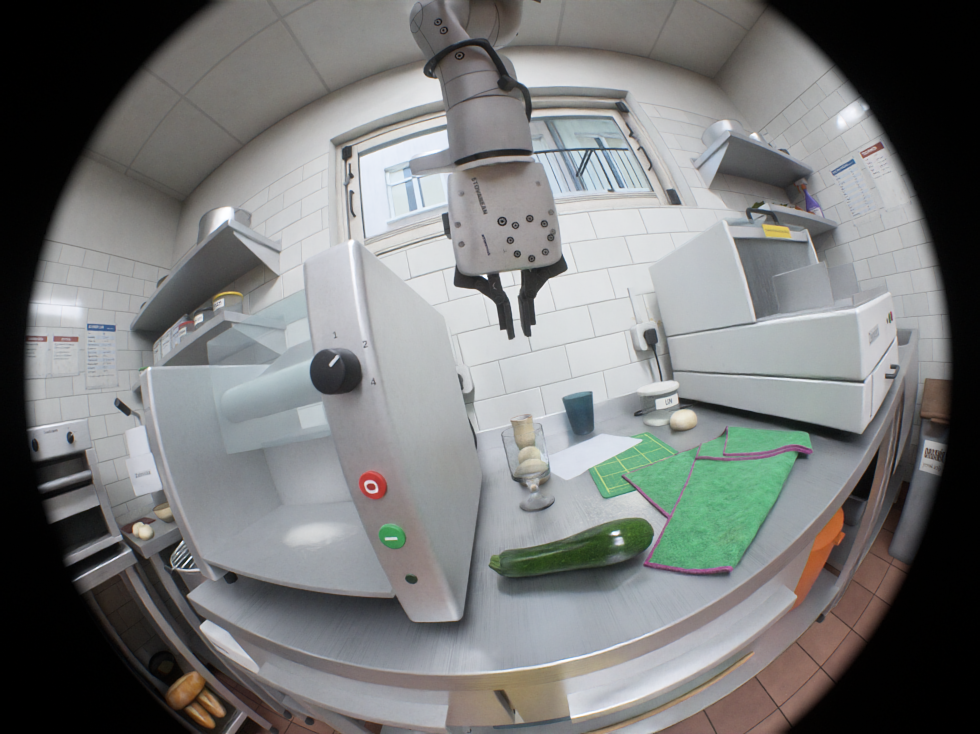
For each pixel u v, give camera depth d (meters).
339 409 0.187
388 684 0.148
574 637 0.165
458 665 0.155
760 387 0.391
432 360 0.363
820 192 0.503
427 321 0.385
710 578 0.163
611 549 0.231
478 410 0.834
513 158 0.183
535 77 0.780
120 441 0.467
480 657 0.162
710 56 0.520
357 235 0.896
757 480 0.235
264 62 0.399
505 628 0.194
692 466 0.360
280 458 0.430
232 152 0.814
